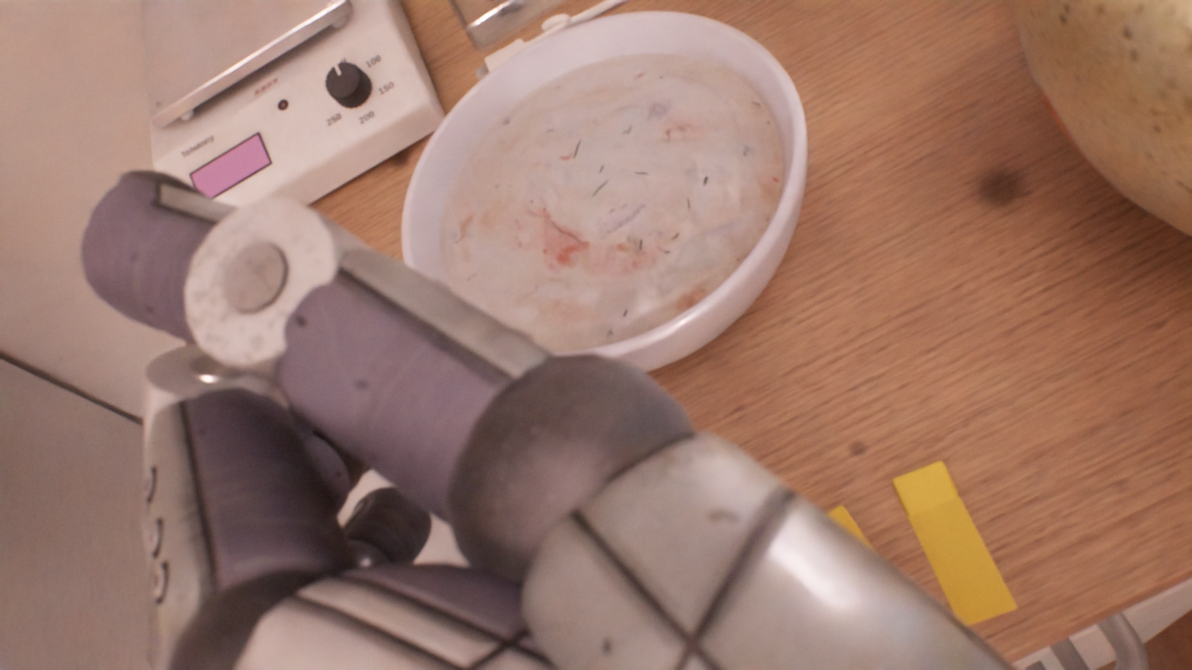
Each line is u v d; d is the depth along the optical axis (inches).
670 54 11.17
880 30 12.60
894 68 12.20
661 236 9.87
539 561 2.38
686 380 11.09
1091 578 8.50
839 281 10.97
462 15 16.27
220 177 14.80
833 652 2.01
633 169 10.49
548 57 11.57
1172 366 9.13
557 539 2.37
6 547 33.70
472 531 2.59
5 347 38.94
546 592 2.33
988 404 9.63
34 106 30.78
